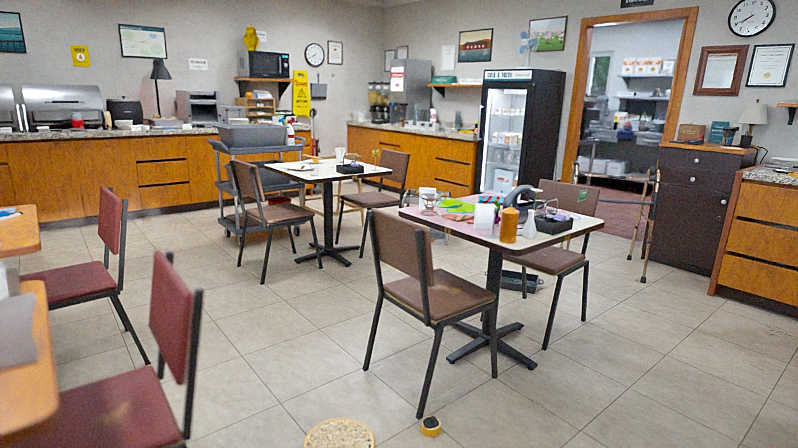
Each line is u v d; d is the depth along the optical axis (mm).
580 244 4195
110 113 4445
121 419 1195
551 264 2416
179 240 3971
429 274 1749
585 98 7551
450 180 5176
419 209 2312
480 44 5332
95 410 1224
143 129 4401
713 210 3353
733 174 3218
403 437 1774
